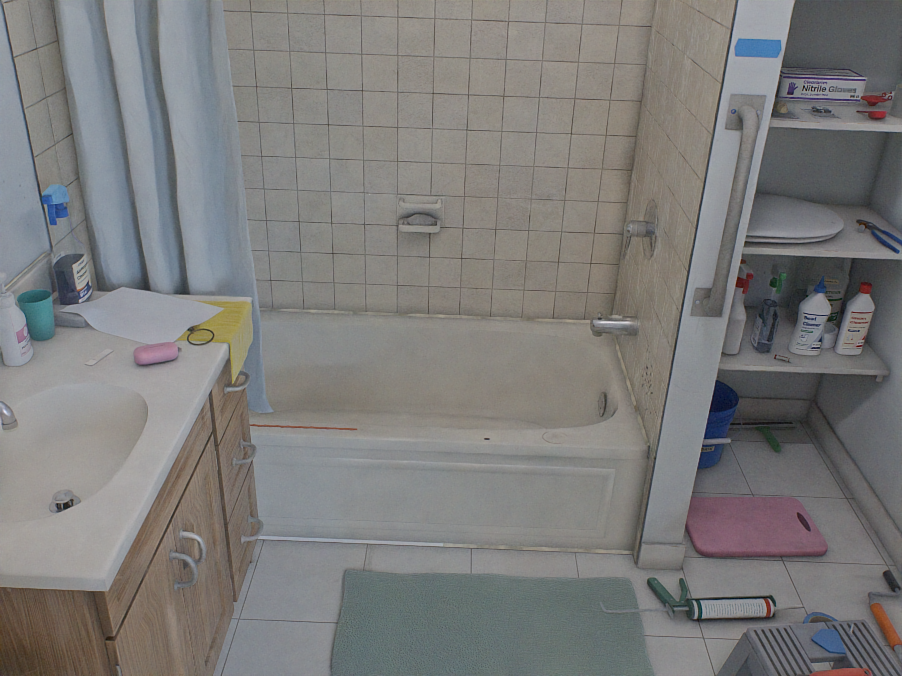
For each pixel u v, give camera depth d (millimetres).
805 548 2508
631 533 2475
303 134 2701
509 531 2478
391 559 2452
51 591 1257
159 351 1744
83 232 2192
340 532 2499
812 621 2268
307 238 2868
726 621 2285
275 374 2994
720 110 1841
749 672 2009
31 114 1905
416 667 2112
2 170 1807
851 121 2252
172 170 2071
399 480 2404
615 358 2769
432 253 2883
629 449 2330
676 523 2382
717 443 2760
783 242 2423
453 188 2774
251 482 2224
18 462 1621
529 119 2662
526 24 2530
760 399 3120
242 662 2116
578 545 2501
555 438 2359
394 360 2980
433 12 2520
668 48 2290
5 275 1673
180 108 1895
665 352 2196
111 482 1416
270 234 2864
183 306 1988
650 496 2339
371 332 2939
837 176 2732
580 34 2541
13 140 1846
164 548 1558
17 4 1827
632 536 2480
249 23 2547
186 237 2035
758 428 3089
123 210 2074
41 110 1949
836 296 2741
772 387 3109
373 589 2333
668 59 2285
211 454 1841
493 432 2375
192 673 1764
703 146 1922
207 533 1838
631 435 2384
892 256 2409
